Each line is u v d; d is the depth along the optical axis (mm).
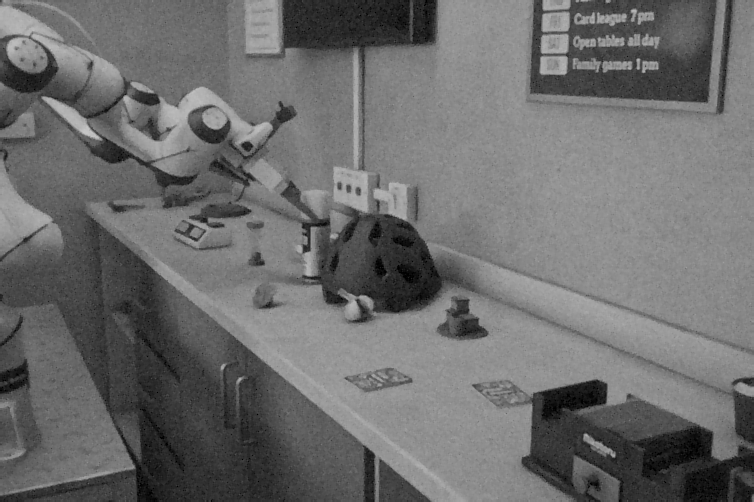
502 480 1003
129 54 2984
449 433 1130
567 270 1600
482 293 1811
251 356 1635
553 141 1601
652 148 1388
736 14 1225
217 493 1934
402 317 1646
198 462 2054
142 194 3097
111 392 3131
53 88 1561
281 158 2795
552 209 1622
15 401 1383
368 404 1224
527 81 1627
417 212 2063
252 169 1813
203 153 1750
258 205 2932
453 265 1900
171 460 2300
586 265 1553
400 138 2101
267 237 2394
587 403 1063
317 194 1852
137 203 2958
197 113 1734
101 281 3085
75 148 2957
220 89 3162
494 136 1761
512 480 1003
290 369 1389
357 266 1664
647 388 1292
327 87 2438
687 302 1354
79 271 3042
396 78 2091
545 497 964
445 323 1595
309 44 2351
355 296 1672
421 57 1981
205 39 3101
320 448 1377
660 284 1400
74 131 1873
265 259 2126
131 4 2956
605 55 1439
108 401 3181
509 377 1334
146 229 2498
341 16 2164
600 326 1501
